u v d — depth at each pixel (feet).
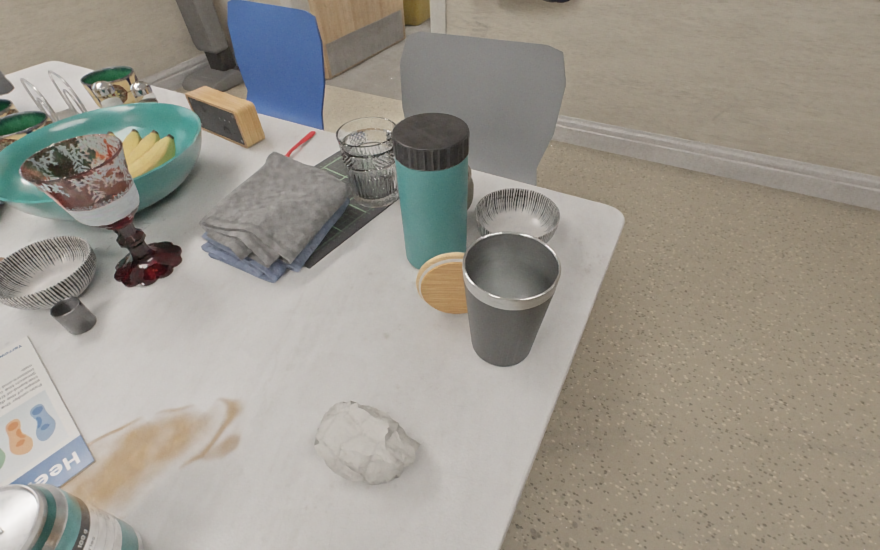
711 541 3.079
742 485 3.331
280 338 1.523
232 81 9.290
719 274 4.904
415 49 3.376
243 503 1.142
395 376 1.396
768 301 4.599
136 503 1.153
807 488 3.297
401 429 1.192
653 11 5.470
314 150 2.460
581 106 6.679
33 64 7.287
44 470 1.216
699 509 3.226
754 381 3.947
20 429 1.307
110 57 8.220
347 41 9.478
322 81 4.128
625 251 5.234
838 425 3.630
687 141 6.221
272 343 1.509
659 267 5.020
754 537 3.085
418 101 3.604
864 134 5.212
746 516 3.181
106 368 1.463
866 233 5.287
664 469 3.437
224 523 1.110
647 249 5.243
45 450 1.257
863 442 3.523
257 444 1.254
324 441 1.152
